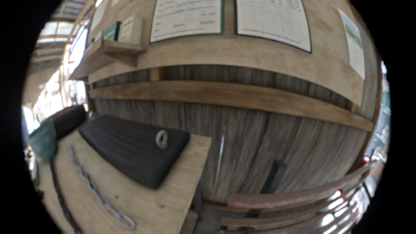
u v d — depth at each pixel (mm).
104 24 257
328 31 102
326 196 358
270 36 179
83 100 2502
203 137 298
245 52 234
